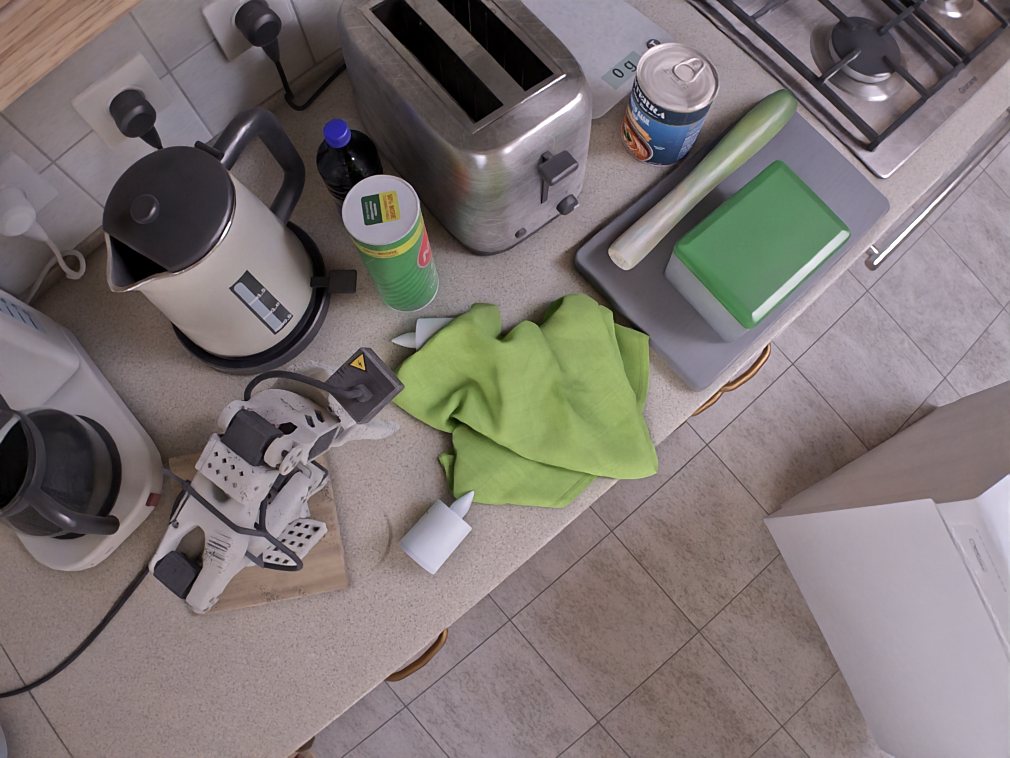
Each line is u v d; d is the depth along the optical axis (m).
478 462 0.695
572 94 0.594
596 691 1.496
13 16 0.199
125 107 0.607
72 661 0.658
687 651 1.515
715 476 1.604
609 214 0.774
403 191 0.589
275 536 0.558
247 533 0.498
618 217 0.750
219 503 0.497
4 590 0.677
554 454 0.690
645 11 0.841
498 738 1.472
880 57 0.792
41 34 0.213
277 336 0.695
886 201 0.757
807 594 1.447
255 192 0.781
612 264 0.737
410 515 0.700
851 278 1.717
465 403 0.697
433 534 0.652
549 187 0.680
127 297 0.753
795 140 0.774
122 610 0.675
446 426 0.709
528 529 0.697
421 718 1.482
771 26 0.831
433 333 0.696
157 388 0.729
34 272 0.722
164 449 0.714
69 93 0.580
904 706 1.187
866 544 1.097
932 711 1.082
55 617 0.672
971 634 0.884
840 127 0.797
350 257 0.762
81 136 0.630
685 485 1.600
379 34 0.609
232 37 0.661
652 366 0.735
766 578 1.550
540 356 0.695
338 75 0.815
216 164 0.548
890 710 1.256
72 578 0.682
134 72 0.607
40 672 0.658
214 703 0.655
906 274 1.721
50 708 0.649
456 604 0.680
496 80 0.596
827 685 1.492
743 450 1.618
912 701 1.146
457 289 0.754
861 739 1.461
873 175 0.789
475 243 0.730
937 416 1.517
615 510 1.587
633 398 0.715
